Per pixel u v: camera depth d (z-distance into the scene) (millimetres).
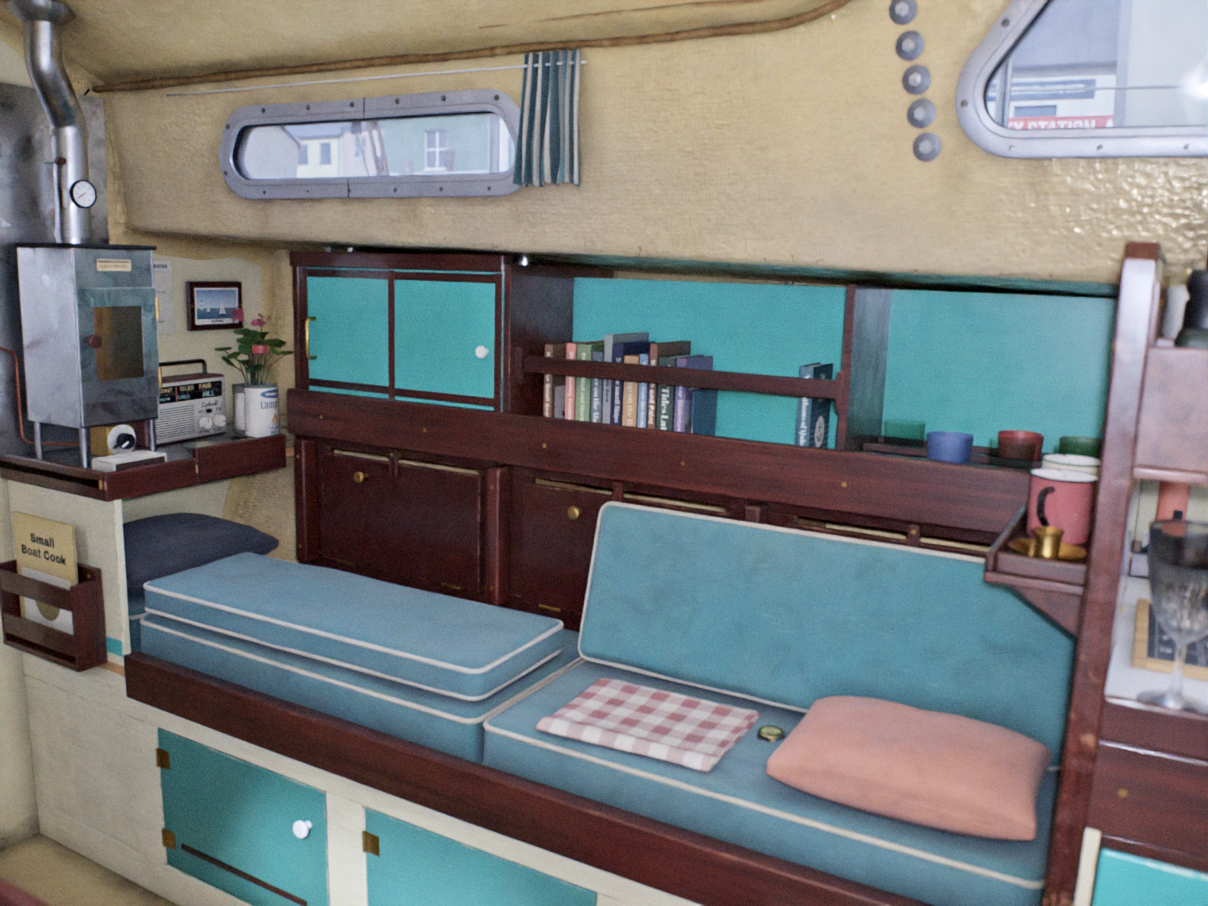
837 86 1386
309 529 2108
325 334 2064
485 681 1490
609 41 1498
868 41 1349
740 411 1863
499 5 1494
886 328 1691
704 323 1873
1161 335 1182
